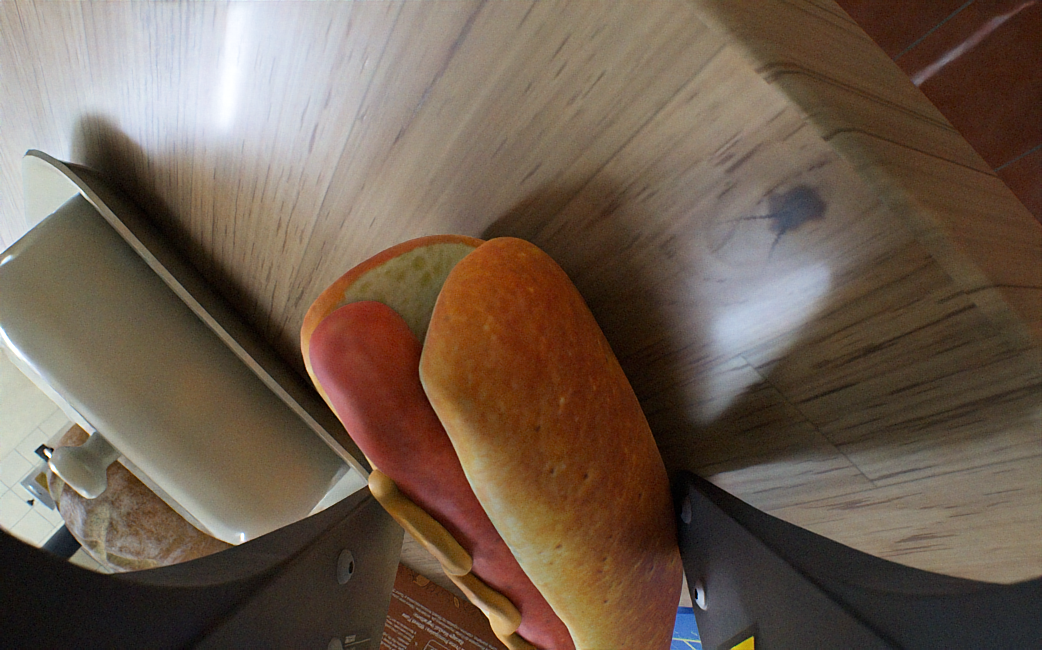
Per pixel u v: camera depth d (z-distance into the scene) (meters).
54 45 0.160
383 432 0.090
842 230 0.082
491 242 0.102
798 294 0.094
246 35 0.117
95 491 0.207
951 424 0.094
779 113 0.076
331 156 0.130
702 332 0.110
